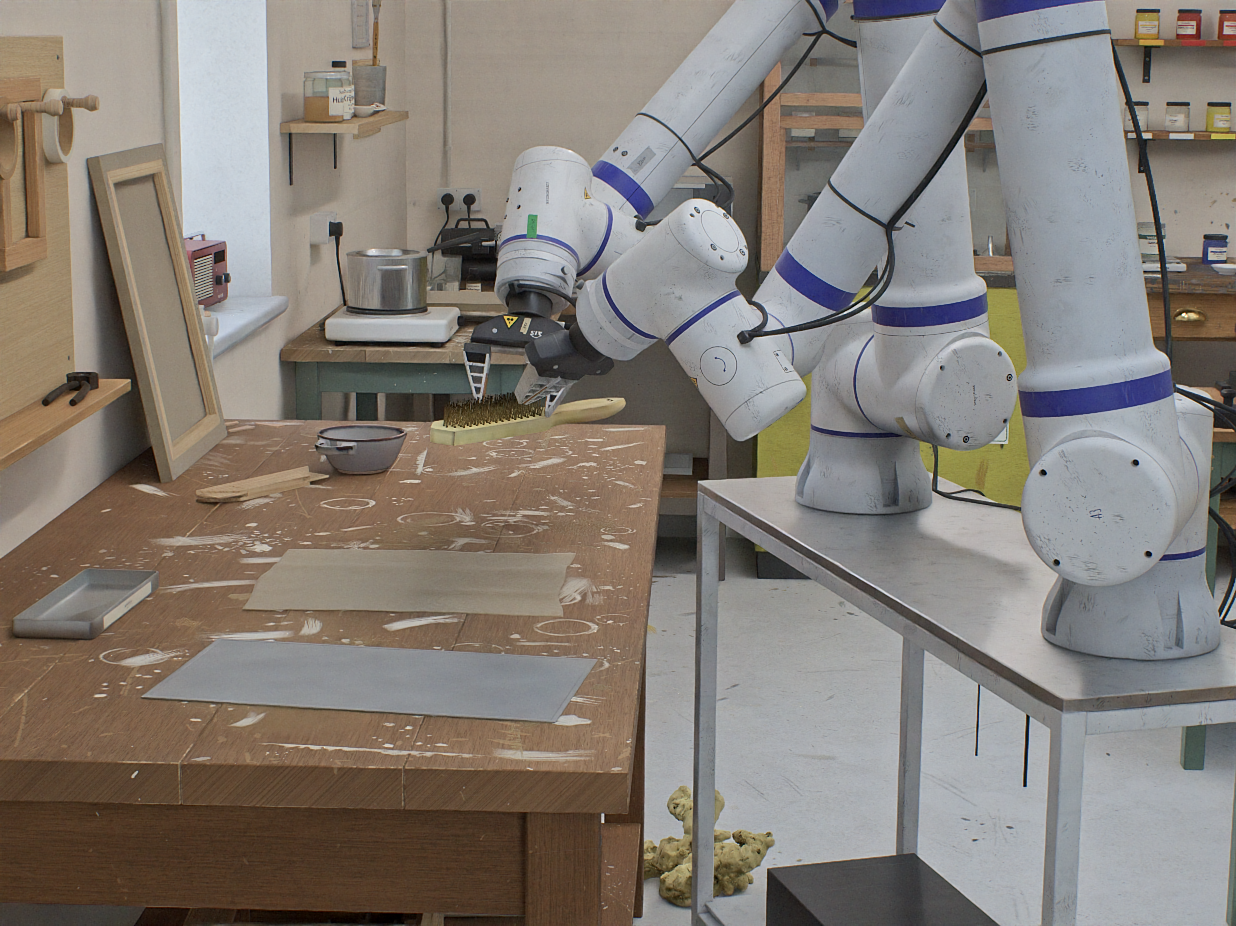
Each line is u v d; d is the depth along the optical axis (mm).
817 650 5831
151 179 3712
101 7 3431
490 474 3541
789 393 2470
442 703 2331
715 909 3530
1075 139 2277
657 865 4207
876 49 2968
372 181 6250
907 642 3584
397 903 2225
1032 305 2331
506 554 2994
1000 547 3023
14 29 3002
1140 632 2479
